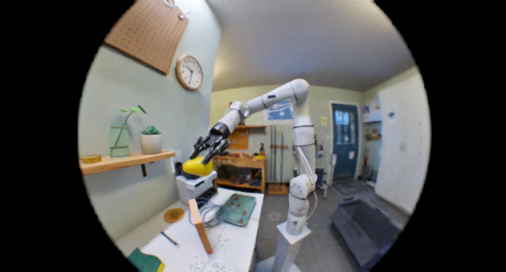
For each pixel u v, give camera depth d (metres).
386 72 0.723
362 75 1.120
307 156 0.360
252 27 0.742
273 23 0.678
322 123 1.979
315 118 2.013
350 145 1.827
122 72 0.133
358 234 0.352
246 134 2.281
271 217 1.189
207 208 0.373
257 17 0.615
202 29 0.470
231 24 0.686
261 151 2.107
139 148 0.233
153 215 0.226
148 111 0.269
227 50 1.087
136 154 0.198
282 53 1.145
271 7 0.495
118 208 0.103
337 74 1.366
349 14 0.317
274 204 1.502
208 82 0.679
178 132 0.440
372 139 1.506
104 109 0.101
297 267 0.413
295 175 1.766
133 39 0.114
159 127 0.327
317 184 1.412
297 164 2.090
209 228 0.260
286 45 0.983
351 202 0.740
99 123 0.088
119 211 0.102
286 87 0.373
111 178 0.112
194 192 0.386
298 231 0.327
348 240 0.394
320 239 0.661
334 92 1.902
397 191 0.500
